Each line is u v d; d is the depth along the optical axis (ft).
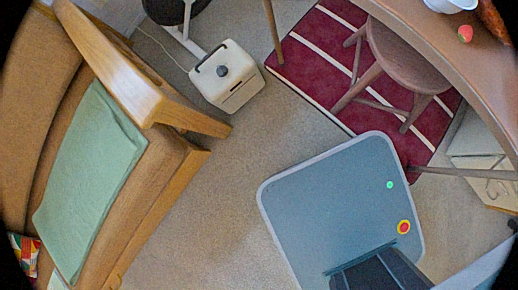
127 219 2.071
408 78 1.538
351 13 3.084
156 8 2.557
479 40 0.711
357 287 1.665
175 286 3.305
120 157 1.920
